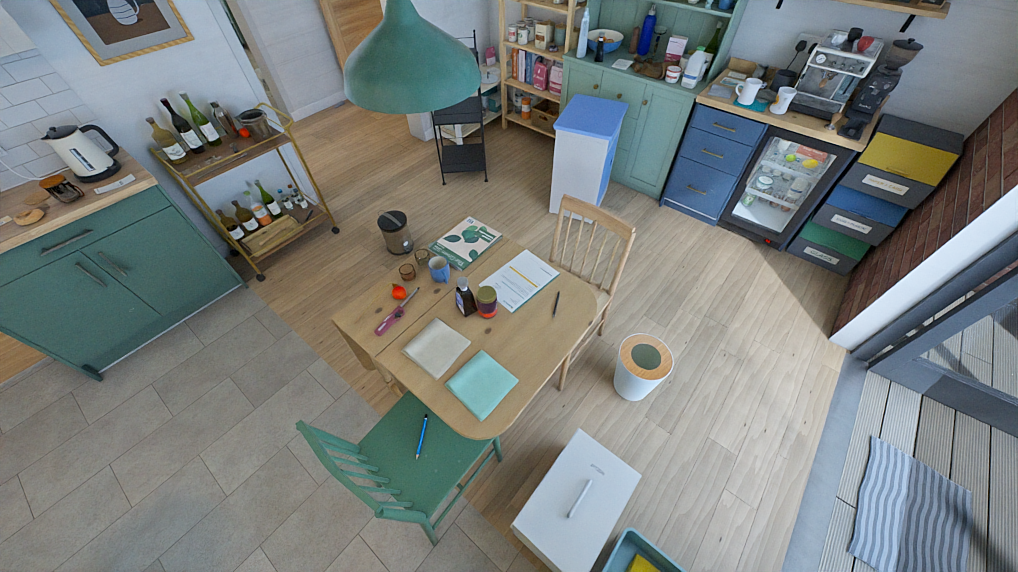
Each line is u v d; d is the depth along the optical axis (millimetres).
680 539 1689
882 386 2129
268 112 2545
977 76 1986
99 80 1897
